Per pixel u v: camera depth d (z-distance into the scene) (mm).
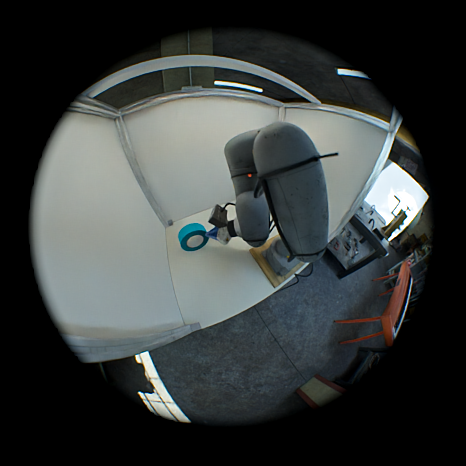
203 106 277
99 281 84
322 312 769
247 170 200
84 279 56
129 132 212
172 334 167
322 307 809
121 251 175
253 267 436
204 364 518
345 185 313
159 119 243
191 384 311
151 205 461
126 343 52
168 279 370
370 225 581
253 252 466
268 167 100
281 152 82
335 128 220
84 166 73
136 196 324
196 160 452
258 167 113
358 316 533
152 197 442
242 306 333
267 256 434
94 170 105
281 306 924
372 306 501
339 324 588
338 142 248
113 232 164
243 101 305
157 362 429
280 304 941
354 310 618
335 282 970
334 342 456
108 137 131
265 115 389
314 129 310
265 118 404
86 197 89
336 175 336
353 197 294
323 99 886
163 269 369
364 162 185
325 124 248
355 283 860
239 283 393
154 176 402
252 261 454
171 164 408
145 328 124
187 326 247
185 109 259
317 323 699
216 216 321
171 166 414
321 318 724
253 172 199
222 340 721
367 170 187
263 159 98
